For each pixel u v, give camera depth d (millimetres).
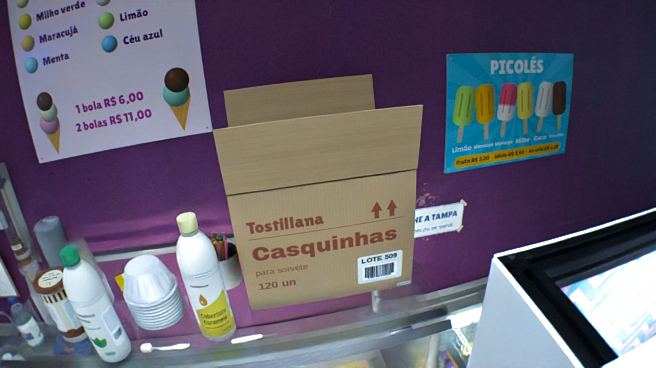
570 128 1450
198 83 1114
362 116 717
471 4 1172
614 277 471
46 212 1165
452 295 1489
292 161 745
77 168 1135
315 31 1126
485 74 1275
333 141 736
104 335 701
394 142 760
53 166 1113
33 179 1112
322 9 1103
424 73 1240
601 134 1504
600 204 1681
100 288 692
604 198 1672
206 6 1035
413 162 793
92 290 669
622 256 398
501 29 1225
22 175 1097
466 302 1475
